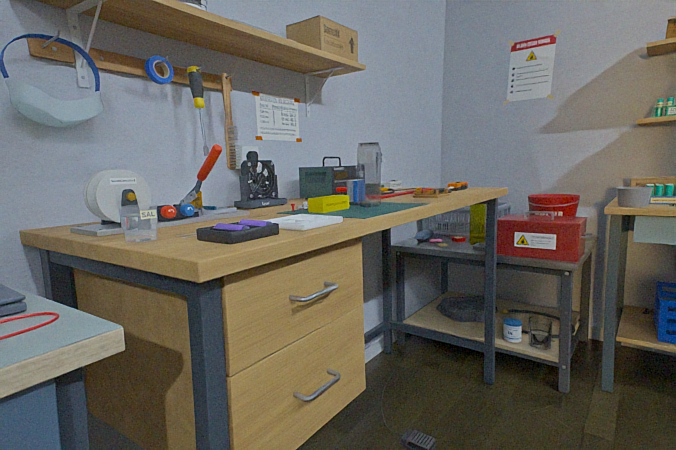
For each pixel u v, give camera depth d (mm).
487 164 2481
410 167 2317
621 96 2086
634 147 2082
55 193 940
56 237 788
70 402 459
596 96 2140
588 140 2181
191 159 1196
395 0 2048
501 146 2423
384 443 1480
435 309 2359
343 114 1773
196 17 973
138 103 1070
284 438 744
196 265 542
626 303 2190
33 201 911
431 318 2227
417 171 2392
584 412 1656
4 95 867
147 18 982
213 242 672
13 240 890
